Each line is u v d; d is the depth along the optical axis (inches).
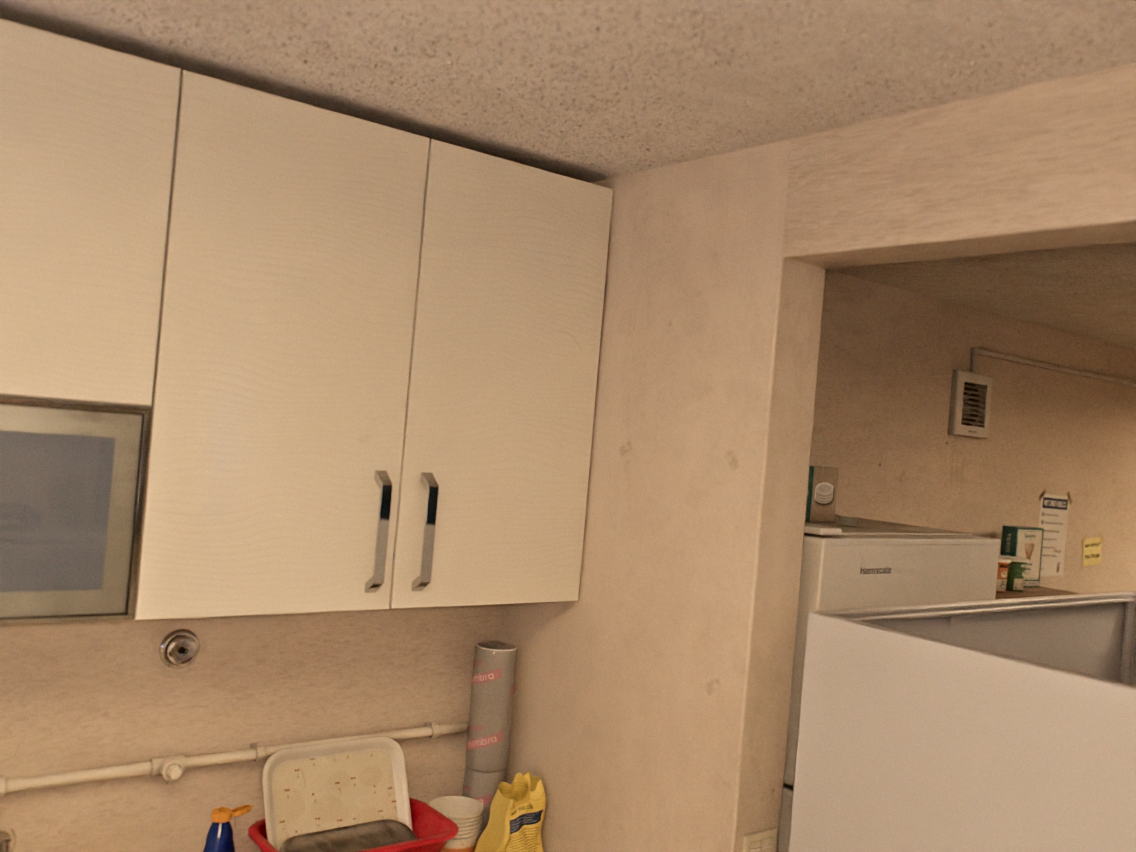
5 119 55.45
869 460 121.36
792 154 67.70
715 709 69.54
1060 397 148.50
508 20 52.14
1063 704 52.42
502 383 76.03
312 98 67.97
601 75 58.99
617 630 77.89
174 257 61.20
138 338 60.16
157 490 61.21
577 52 55.73
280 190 65.00
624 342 79.63
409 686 84.58
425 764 85.86
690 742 71.13
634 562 76.94
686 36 52.20
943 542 82.74
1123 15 45.72
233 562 64.24
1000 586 127.37
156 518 61.25
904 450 125.58
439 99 65.91
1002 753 54.75
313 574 67.55
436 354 72.48
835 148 64.96
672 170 76.73
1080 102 52.84
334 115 66.99
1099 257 96.61
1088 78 52.60
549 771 83.13
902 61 53.14
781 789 70.28
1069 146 53.13
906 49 51.55
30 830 67.57
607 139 71.66
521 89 62.61
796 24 49.65
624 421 78.97
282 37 57.23
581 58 56.58
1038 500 145.99
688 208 75.08
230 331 63.46
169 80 60.56
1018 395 141.35
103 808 70.31
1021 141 55.21
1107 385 157.20
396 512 71.11
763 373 68.32
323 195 66.77
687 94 60.98
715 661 69.85
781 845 74.39
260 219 64.29
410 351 71.21
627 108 64.52
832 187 64.93
